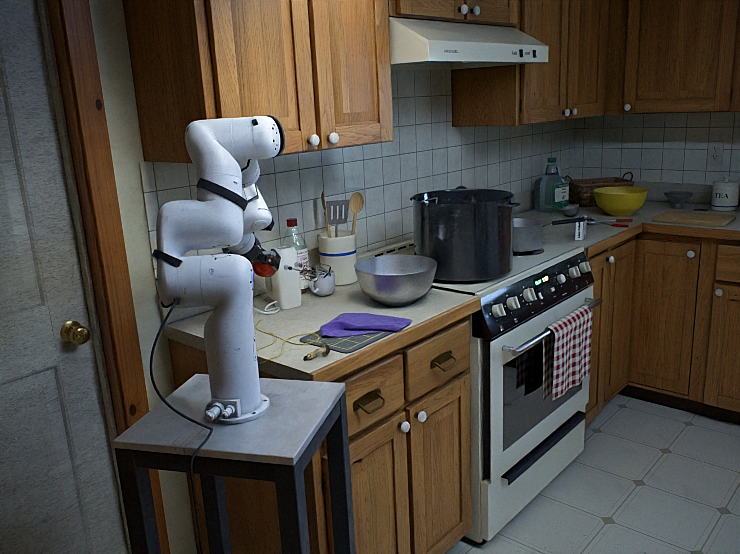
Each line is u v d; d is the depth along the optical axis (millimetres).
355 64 1916
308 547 1215
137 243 1843
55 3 1603
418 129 2699
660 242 3010
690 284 2965
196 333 1837
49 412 1814
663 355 3114
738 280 2812
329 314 1942
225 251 1743
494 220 2103
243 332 1243
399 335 1751
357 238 2513
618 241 2812
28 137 1672
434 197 2376
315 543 1697
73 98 1659
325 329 1763
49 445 1826
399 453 1861
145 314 1893
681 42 3003
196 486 2048
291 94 1758
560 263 2449
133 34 1715
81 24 1634
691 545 2264
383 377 1758
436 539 2088
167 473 2024
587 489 2608
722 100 2947
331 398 1349
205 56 1566
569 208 3272
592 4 2992
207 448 1177
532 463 2353
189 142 1270
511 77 2639
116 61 1728
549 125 3530
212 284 1203
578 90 3006
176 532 2079
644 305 3120
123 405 1876
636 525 2381
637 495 2554
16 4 1610
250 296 1245
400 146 2628
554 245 2626
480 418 2163
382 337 1730
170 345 1955
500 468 2222
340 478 1440
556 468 2605
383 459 1810
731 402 2944
